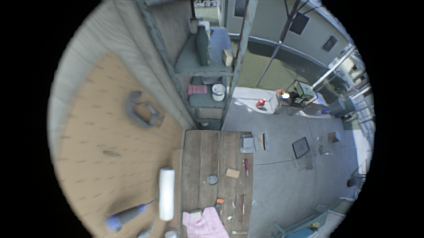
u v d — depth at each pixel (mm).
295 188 1247
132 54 188
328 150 1430
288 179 1340
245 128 1744
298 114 1832
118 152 161
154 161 321
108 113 136
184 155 766
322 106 1533
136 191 194
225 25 738
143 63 249
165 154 418
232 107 1905
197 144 798
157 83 364
